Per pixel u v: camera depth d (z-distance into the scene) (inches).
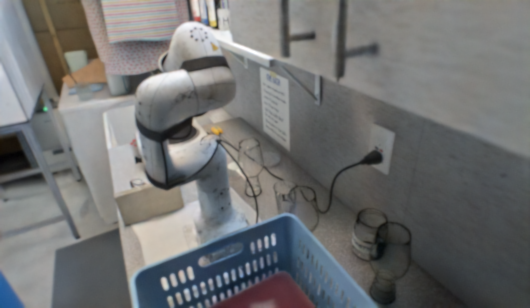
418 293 26.54
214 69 20.99
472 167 22.03
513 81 7.50
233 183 41.98
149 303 21.63
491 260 22.60
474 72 8.26
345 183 36.48
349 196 36.46
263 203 38.06
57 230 86.74
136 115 20.47
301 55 15.34
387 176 29.96
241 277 25.21
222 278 24.30
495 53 7.69
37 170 100.16
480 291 24.10
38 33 108.26
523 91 7.37
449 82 8.96
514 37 7.24
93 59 112.22
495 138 8.24
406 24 9.70
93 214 92.33
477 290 24.32
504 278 22.07
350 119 32.59
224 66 21.58
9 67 63.23
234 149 50.23
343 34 10.08
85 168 77.28
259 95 51.43
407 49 9.91
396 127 27.33
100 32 62.63
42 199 99.76
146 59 69.06
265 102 49.92
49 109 95.16
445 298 26.01
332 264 20.87
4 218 92.09
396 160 28.37
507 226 20.91
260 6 17.66
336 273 20.63
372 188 32.41
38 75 87.23
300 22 14.67
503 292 22.42
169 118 19.94
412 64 9.90
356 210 35.96
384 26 10.46
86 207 95.29
